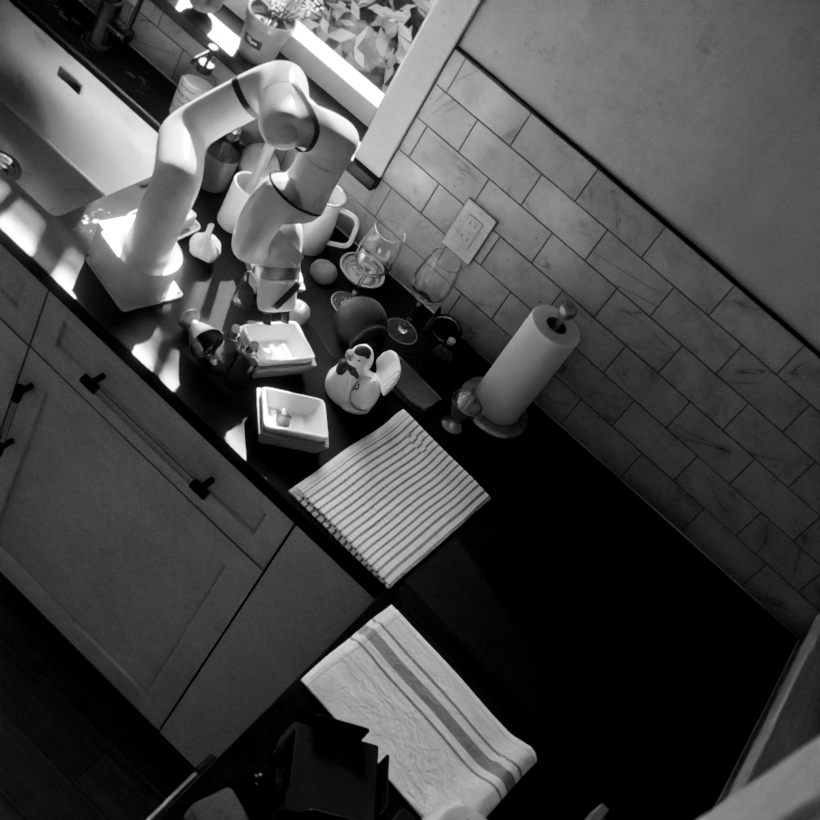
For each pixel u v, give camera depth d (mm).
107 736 2577
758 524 2253
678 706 2063
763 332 2085
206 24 2446
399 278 2453
